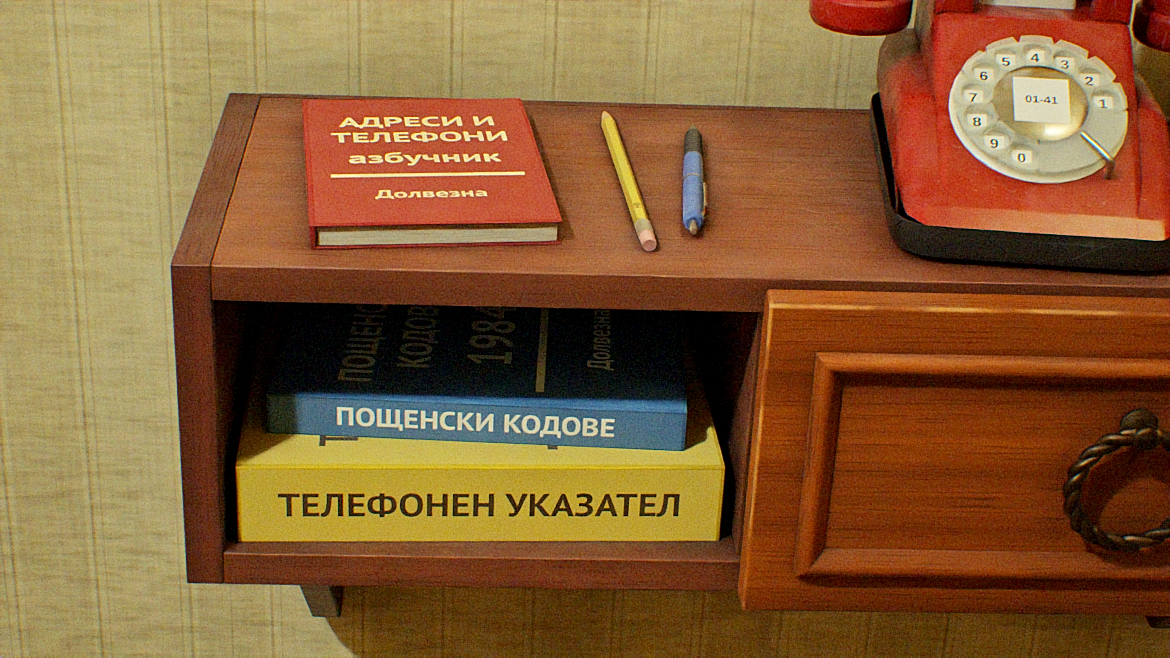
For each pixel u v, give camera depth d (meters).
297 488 0.965
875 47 1.102
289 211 0.957
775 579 0.962
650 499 0.981
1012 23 0.984
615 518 0.985
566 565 0.977
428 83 1.102
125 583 1.238
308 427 0.985
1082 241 0.920
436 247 0.927
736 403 0.994
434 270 0.905
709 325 1.114
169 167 1.118
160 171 1.119
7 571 1.231
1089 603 0.975
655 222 0.963
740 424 0.977
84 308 1.154
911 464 0.936
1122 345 0.912
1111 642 1.286
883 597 0.969
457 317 1.061
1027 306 0.906
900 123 0.965
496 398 0.983
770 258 0.931
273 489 0.964
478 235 0.929
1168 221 0.925
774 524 0.948
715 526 0.991
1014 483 0.943
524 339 1.041
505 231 0.930
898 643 1.280
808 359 0.909
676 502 0.983
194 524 0.959
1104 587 0.971
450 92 1.104
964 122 0.950
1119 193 0.931
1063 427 0.930
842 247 0.946
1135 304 0.913
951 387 0.918
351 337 1.035
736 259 0.929
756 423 0.930
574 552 0.981
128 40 1.084
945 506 0.947
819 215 0.980
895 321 0.902
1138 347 0.913
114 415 1.186
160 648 1.261
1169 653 1.292
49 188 1.121
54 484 1.205
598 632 1.268
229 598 1.246
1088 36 0.980
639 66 1.102
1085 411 0.927
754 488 0.939
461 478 0.968
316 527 0.975
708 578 0.984
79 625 1.251
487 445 0.986
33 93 1.096
